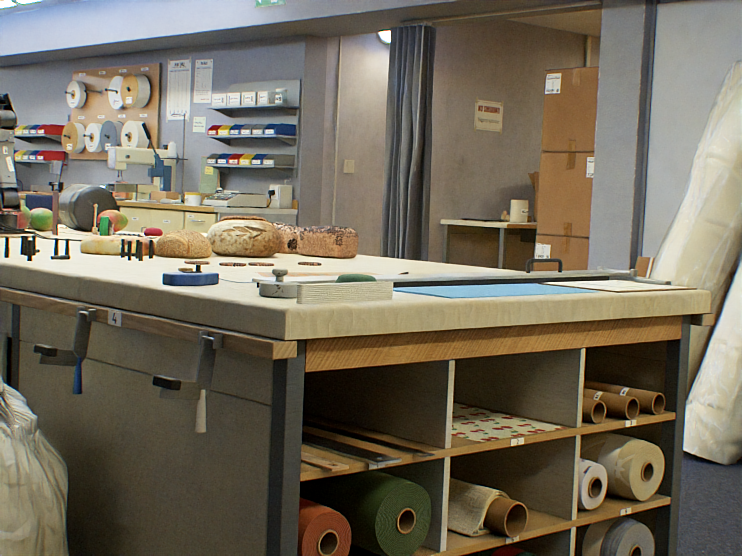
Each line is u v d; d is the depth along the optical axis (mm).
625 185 5689
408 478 2415
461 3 6071
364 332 2125
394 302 2183
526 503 2722
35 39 9298
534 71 9025
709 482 4496
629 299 2653
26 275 2695
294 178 7634
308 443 2314
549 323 2519
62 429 2644
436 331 2292
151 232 4255
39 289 2650
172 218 7537
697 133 5469
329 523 2176
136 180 9036
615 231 5735
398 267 3227
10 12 9568
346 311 2093
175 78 8624
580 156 6018
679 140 5539
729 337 4817
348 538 2207
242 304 2095
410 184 6613
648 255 5673
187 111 8516
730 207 4997
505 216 8617
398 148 6763
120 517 2466
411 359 2252
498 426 2588
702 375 4900
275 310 2025
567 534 2637
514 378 2743
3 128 3980
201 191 8248
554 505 2663
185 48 8525
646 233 5679
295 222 7594
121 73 9115
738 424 4782
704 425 4804
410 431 2408
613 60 5730
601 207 5794
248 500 2139
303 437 2360
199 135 8412
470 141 8616
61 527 2352
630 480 2782
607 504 2783
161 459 2349
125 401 2446
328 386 2595
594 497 2703
